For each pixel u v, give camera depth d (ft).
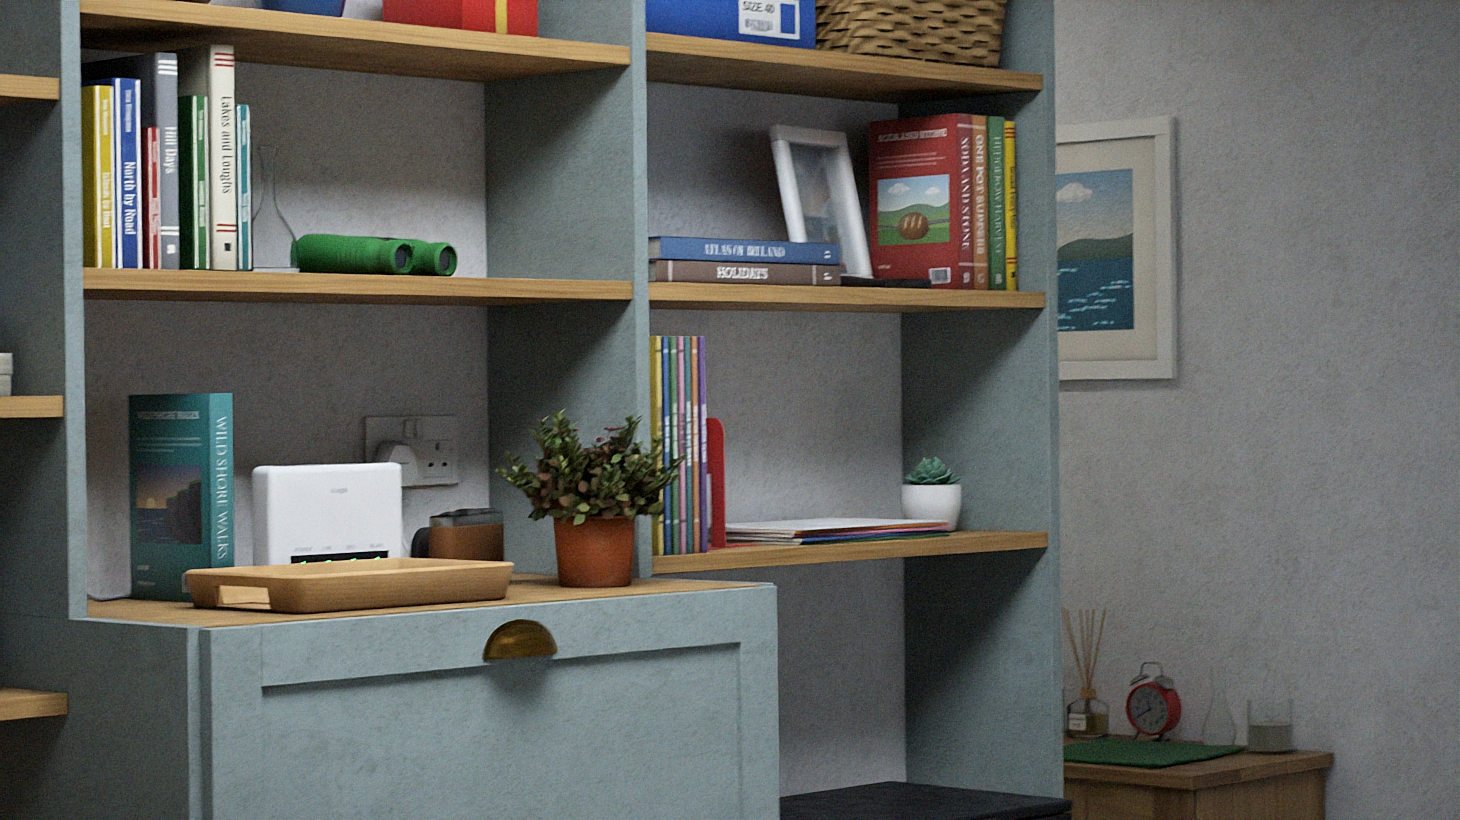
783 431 13.999
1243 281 18.963
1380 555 18.310
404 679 10.358
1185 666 19.302
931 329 14.445
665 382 12.262
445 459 12.520
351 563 11.190
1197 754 18.244
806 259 12.879
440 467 12.501
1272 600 18.845
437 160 12.536
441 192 12.550
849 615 14.313
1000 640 14.180
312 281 10.976
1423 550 18.106
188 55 10.900
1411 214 18.133
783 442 13.999
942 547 13.446
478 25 11.832
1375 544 18.333
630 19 12.104
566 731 10.887
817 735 14.152
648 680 11.177
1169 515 19.373
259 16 10.813
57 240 10.245
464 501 12.631
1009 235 13.954
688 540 12.358
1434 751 18.072
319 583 10.300
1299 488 18.699
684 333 13.547
